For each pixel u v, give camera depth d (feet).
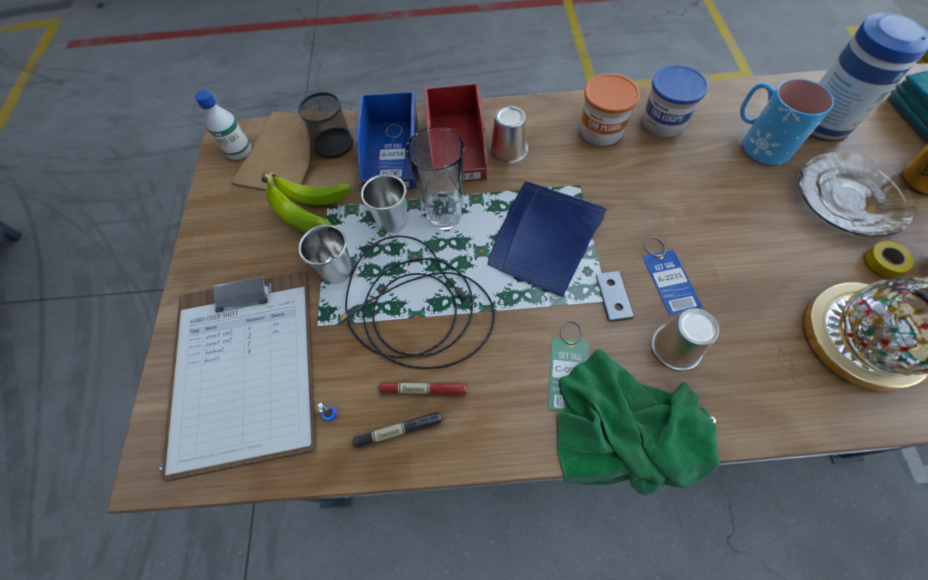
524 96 3.236
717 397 2.219
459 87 2.961
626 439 2.101
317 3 8.712
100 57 8.208
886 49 2.397
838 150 2.905
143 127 7.322
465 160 2.961
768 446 2.106
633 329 2.398
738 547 4.352
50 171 6.955
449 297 2.521
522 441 2.160
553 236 2.661
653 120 2.945
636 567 4.309
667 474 2.053
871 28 2.455
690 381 2.260
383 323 2.467
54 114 7.552
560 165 2.930
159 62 8.073
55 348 5.578
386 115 3.092
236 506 4.682
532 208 2.759
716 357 2.311
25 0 9.249
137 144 7.150
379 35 8.182
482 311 2.475
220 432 2.212
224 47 8.198
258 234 2.769
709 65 7.496
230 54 8.098
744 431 2.141
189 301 2.560
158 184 6.749
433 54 7.880
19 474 4.899
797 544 4.344
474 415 2.224
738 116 3.073
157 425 2.255
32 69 8.138
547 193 2.807
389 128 3.121
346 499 4.654
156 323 2.516
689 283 2.505
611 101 2.745
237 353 2.400
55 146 7.201
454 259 2.632
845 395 2.199
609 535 4.442
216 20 8.586
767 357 2.301
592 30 8.024
